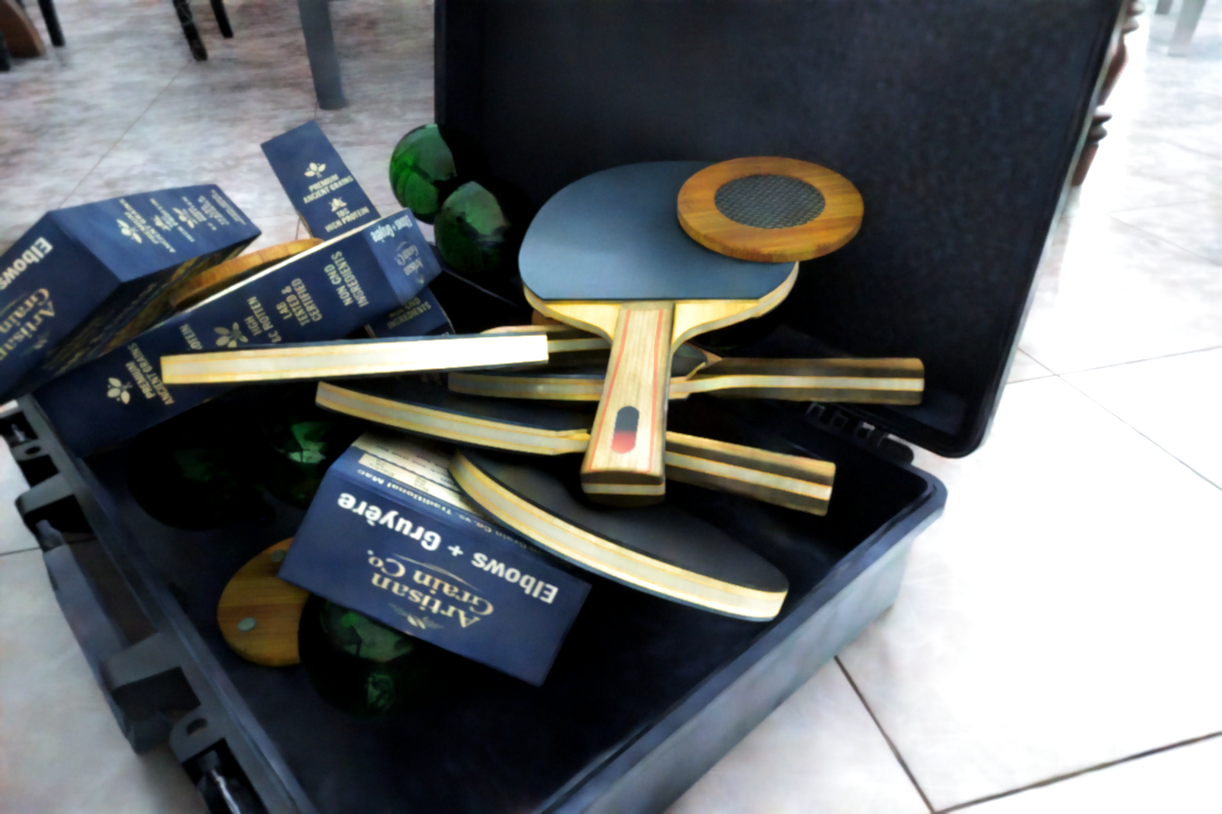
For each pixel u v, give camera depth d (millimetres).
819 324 517
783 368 449
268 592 471
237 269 492
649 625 456
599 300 426
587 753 390
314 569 295
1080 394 653
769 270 427
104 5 2999
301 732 404
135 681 339
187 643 356
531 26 643
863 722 406
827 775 383
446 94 694
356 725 406
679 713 319
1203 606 465
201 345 448
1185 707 409
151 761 396
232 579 481
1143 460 579
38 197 1131
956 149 431
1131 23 969
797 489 381
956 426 442
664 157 577
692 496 549
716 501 544
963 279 445
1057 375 679
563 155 652
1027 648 442
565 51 623
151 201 480
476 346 327
